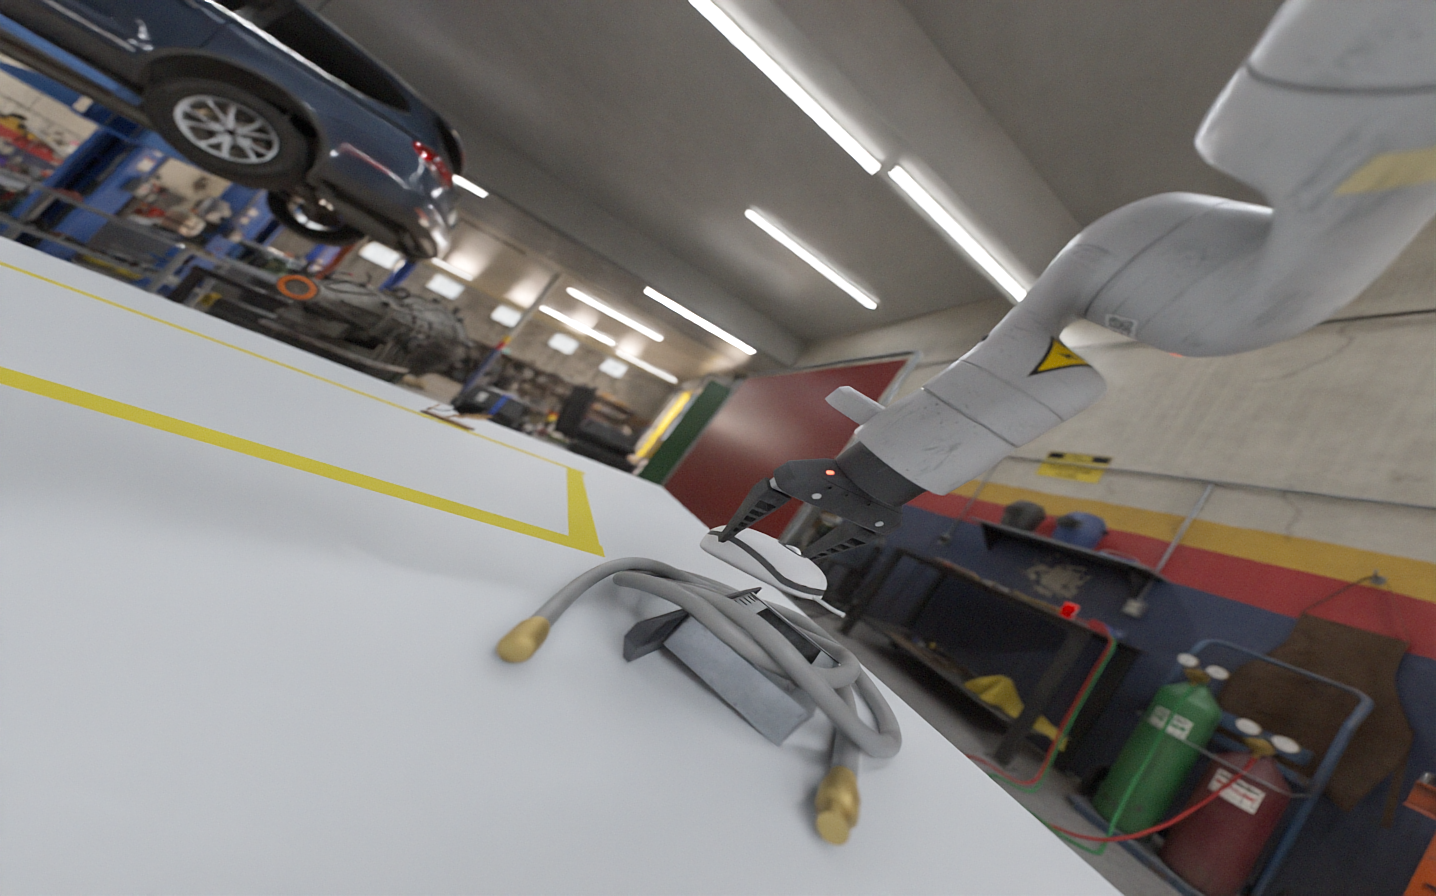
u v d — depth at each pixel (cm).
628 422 1592.7
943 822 19.9
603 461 586.2
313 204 390.4
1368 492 189.2
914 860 16.7
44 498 16.3
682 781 15.7
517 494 46.3
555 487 58.4
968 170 294.7
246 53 273.0
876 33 251.0
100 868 7.8
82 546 14.8
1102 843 145.8
